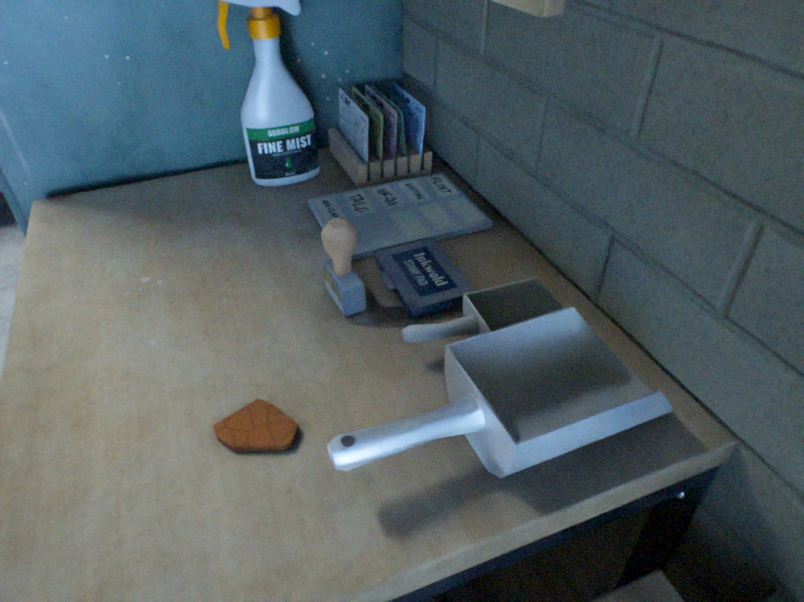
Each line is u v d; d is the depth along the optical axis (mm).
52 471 388
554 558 722
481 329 454
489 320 490
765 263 343
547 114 507
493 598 994
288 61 719
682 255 402
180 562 338
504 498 365
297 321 502
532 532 358
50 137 672
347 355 468
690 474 397
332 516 358
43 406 433
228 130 741
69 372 460
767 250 340
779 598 397
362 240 584
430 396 432
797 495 363
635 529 540
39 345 485
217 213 648
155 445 403
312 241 599
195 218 641
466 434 401
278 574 331
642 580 373
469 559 347
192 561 338
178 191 690
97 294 538
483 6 559
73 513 364
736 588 434
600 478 375
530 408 419
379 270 557
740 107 333
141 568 335
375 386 441
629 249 451
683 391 430
